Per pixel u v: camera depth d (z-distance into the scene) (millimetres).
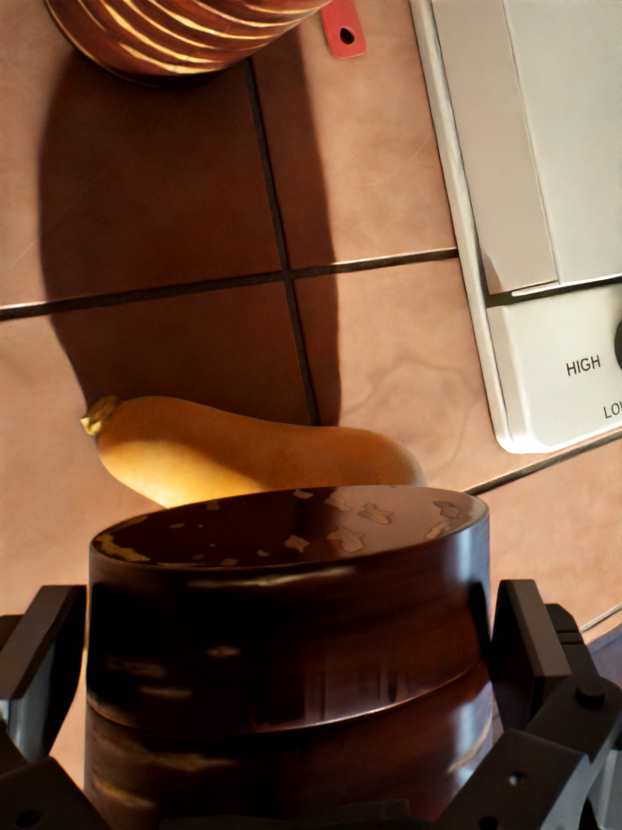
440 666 171
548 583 453
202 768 152
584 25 447
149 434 304
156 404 311
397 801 126
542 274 413
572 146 425
